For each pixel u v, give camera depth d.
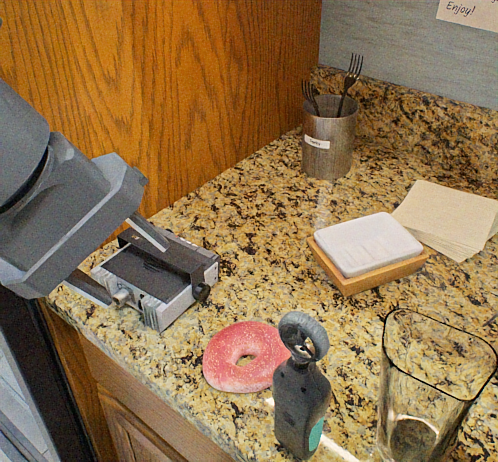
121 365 0.618
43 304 0.717
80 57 0.613
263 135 0.953
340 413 0.535
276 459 0.499
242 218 0.795
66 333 0.767
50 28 0.573
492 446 0.505
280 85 0.934
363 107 0.947
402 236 0.684
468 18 0.790
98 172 0.365
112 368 0.711
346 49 0.949
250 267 0.709
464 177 0.867
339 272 0.644
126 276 0.637
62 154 0.346
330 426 0.524
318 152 0.842
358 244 0.706
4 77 0.556
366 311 0.642
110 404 0.808
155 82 0.712
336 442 0.511
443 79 0.860
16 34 0.548
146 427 0.767
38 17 0.559
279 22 0.865
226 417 0.535
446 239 0.716
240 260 0.721
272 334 0.582
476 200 0.784
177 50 0.720
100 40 0.624
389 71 0.915
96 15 0.608
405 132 0.916
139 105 0.706
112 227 0.379
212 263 0.653
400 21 0.860
